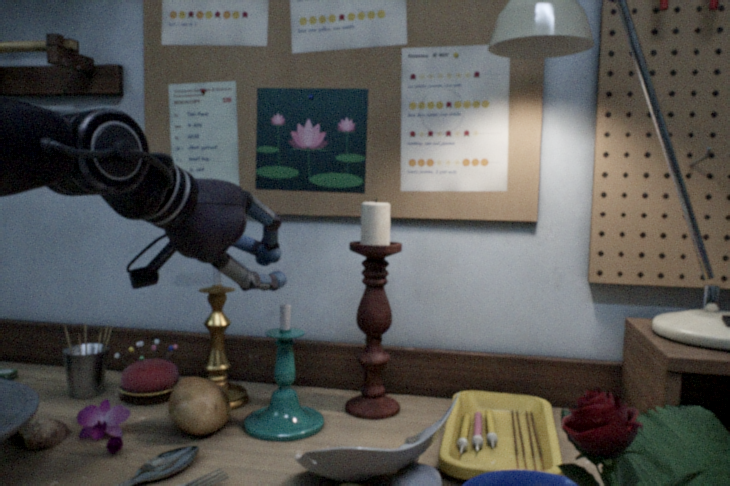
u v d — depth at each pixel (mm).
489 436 708
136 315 976
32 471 633
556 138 832
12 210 1003
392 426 770
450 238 871
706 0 763
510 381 855
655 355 669
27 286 1010
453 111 845
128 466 648
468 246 867
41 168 431
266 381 926
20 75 964
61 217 987
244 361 930
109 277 979
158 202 525
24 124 419
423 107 852
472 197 850
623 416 293
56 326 987
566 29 659
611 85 792
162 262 607
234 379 935
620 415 292
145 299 971
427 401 863
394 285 892
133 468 644
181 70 916
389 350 885
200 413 707
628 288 830
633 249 804
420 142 857
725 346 644
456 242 870
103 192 478
